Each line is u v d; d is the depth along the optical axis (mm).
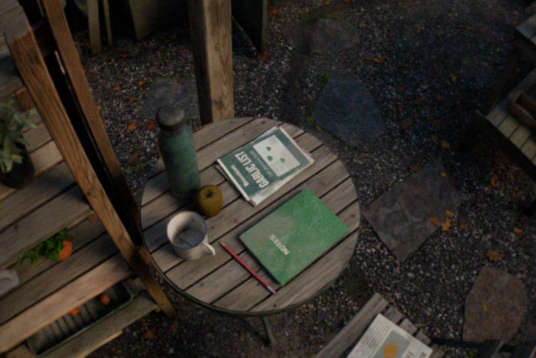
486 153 1996
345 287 1587
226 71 1222
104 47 2392
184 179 918
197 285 869
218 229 947
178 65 2285
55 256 887
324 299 1559
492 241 1703
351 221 967
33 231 705
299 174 1039
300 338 1467
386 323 1038
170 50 2364
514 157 1688
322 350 1004
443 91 2251
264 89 2188
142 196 990
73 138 601
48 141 837
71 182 772
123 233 879
